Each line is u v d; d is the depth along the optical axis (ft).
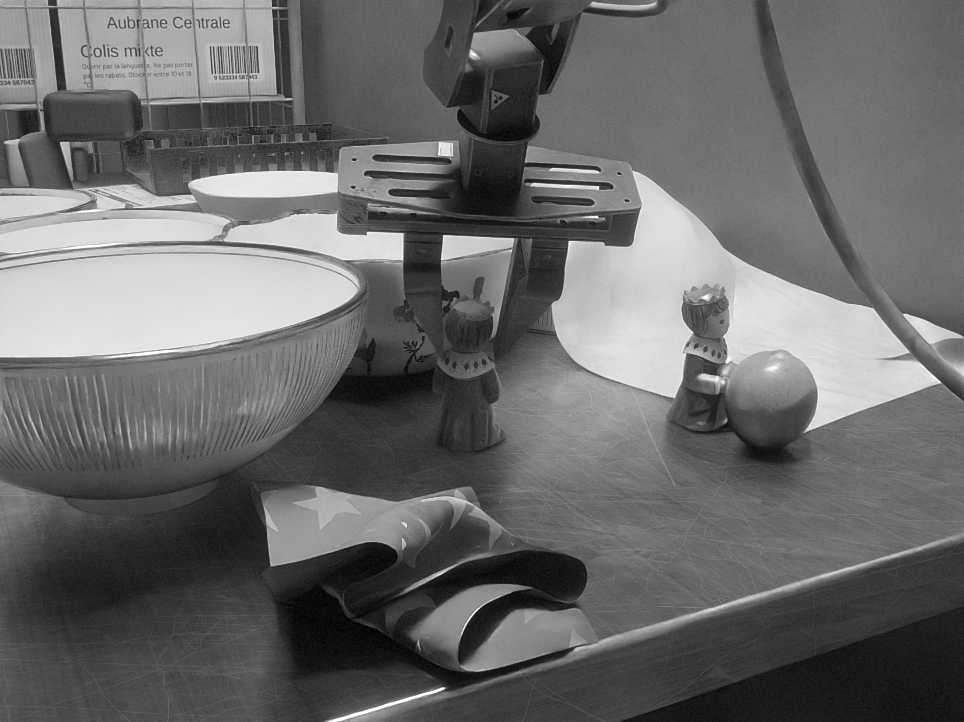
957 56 2.564
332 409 2.232
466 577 1.544
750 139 3.235
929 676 2.899
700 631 1.469
